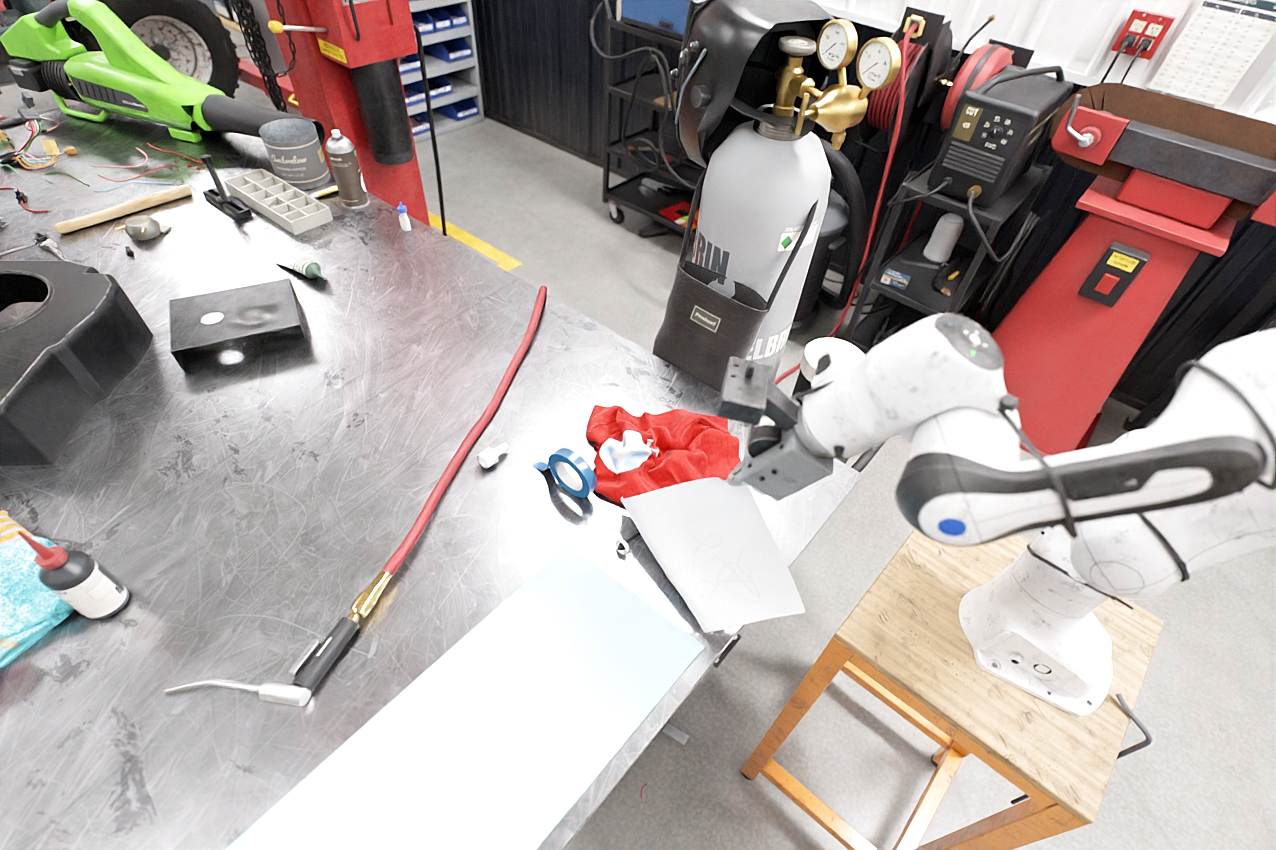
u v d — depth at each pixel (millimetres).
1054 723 907
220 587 896
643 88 2908
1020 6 2183
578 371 1258
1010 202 2094
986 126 1891
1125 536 676
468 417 1153
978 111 1882
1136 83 2111
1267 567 2166
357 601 868
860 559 2065
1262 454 463
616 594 935
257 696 802
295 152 1581
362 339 1275
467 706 812
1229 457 464
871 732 1695
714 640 901
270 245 1472
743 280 1205
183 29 2773
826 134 2859
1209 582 2106
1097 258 2003
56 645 825
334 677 825
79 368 1062
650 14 2562
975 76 2102
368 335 1284
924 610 1015
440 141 3882
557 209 3425
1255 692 1855
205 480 1017
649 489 1050
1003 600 923
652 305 2904
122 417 1092
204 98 1708
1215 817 1617
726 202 1119
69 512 959
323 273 1414
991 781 1634
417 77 3618
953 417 602
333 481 1035
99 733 760
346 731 782
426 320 1329
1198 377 502
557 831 728
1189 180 1811
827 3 2552
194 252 1432
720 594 894
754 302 1208
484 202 3420
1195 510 657
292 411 1131
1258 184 1727
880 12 2455
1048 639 891
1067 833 1565
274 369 1199
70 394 1053
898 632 986
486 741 785
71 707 777
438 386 1201
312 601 893
